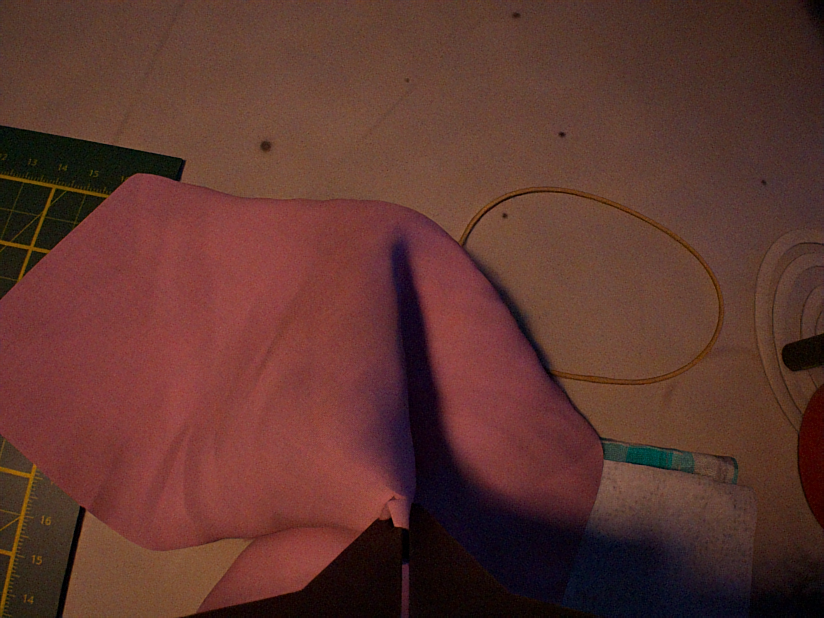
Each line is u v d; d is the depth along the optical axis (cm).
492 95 23.7
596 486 18.3
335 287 14.8
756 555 19.9
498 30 24.9
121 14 21.8
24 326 17.4
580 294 21.7
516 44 24.8
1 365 16.9
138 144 20.3
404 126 22.5
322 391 13.1
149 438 17.1
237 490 13.8
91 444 16.8
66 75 20.6
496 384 17.1
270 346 14.8
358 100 22.4
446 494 16.6
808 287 24.0
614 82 25.2
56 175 19.1
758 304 22.9
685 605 18.1
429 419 16.9
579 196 23.0
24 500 16.0
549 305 21.3
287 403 13.1
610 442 19.5
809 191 25.7
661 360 21.5
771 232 24.4
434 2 24.7
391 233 15.8
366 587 9.0
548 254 21.9
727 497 19.6
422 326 17.0
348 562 9.9
